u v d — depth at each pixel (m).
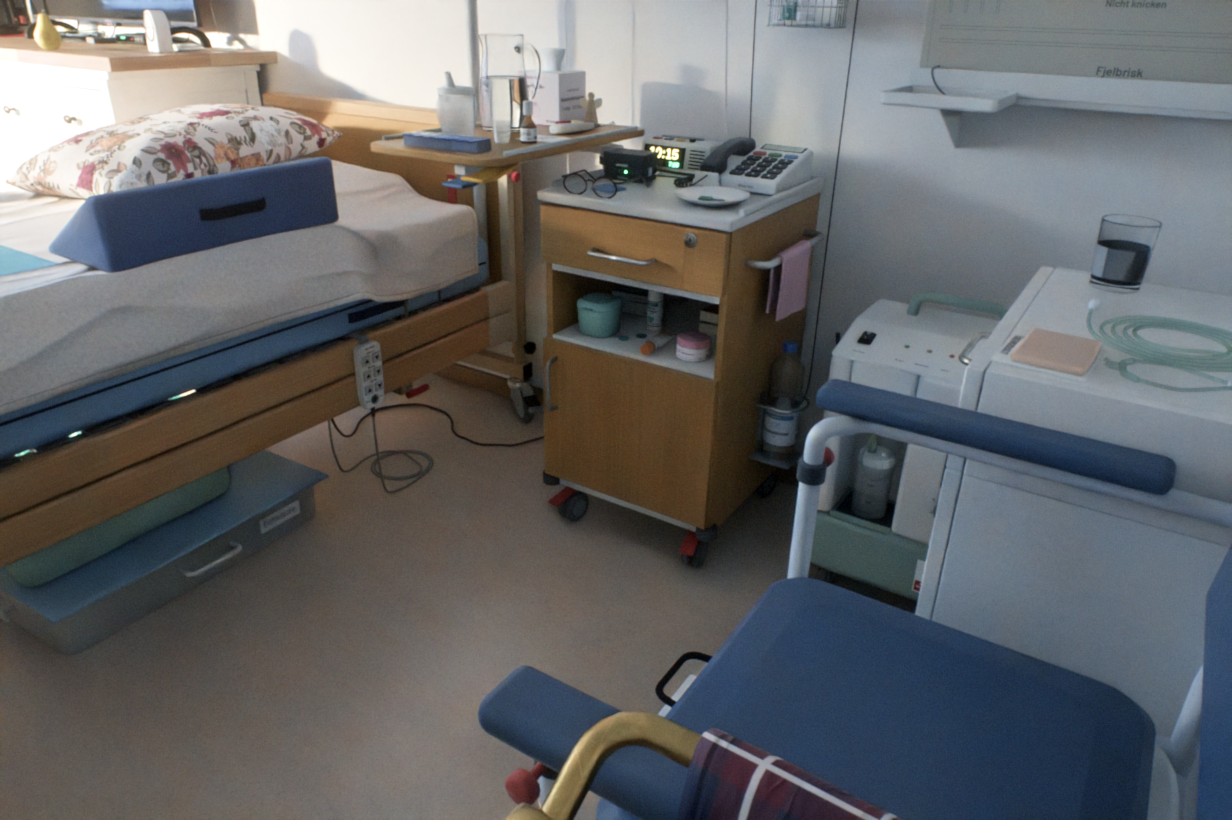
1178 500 0.833
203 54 2.616
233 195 1.685
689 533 1.922
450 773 1.423
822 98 1.914
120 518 1.739
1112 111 1.588
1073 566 0.963
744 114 2.025
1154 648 0.945
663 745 0.392
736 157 1.919
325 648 1.689
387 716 1.533
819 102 1.921
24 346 1.373
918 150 1.842
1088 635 0.981
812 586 0.980
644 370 1.786
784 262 1.689
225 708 1.543
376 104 2.510
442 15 2.404
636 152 1.872
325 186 1.852
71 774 1.407
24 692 1.569
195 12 2.745
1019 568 0.998
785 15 1.781
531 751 0.522
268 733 1.493
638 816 0.489
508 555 1.981
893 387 1.613
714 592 1.871
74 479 1.506
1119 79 1.565
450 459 2.387
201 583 1.867
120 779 1.400
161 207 1.576
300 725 1.510
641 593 1.863
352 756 1.451
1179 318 1.111
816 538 1.822
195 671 1.625
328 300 1.828
